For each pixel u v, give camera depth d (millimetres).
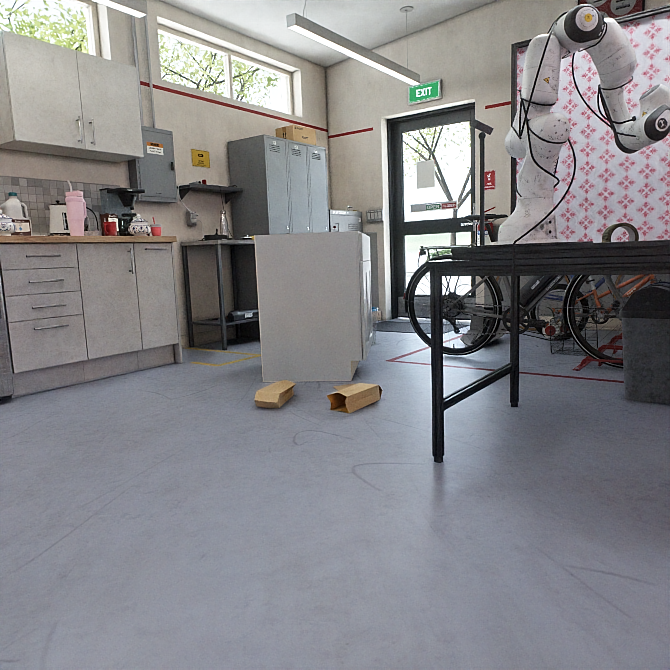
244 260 5230
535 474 1876
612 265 1596
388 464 2015
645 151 2262
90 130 3758
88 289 3536
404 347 4464
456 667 1023
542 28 4931
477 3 5133
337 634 1124
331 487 1835
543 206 1760
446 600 1220
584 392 2893
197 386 3373
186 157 4802
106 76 3830
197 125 4879
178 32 4813
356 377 3450
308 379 3394
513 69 2489
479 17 5230
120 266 3709
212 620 1183
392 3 4963
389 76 5841
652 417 2437
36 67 3456
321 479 1904
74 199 3447
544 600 1207
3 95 3387
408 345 4551
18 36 3363
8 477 2032
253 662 1056
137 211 4445
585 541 1440
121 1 3330
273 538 1517
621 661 1022
